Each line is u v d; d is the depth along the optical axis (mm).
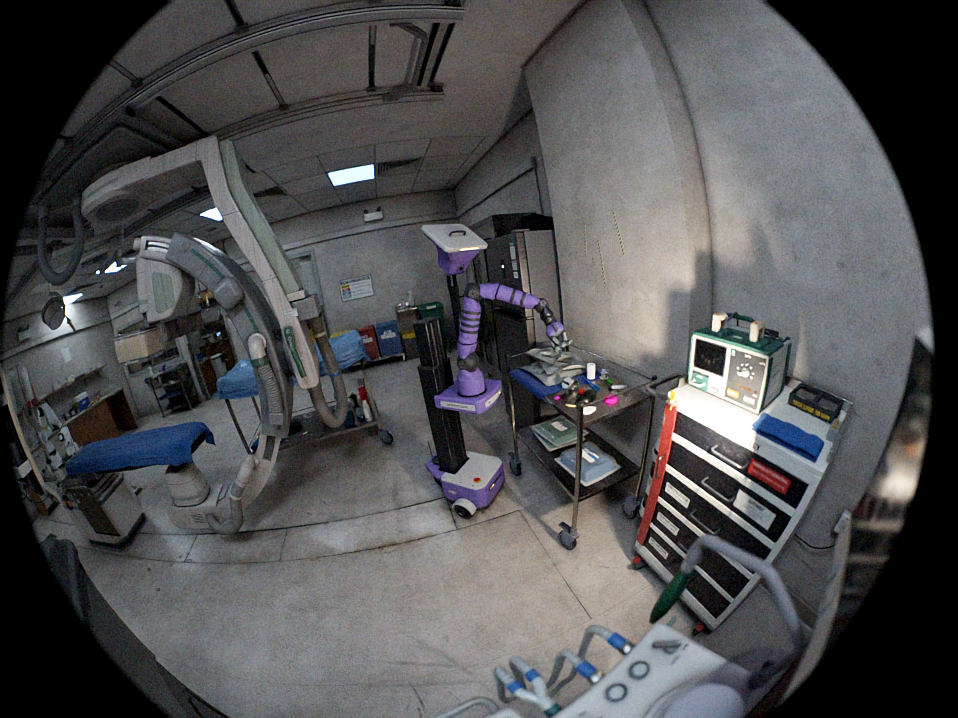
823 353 575
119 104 406
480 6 833
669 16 540
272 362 1477
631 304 1366
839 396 511
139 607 721
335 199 4211
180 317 2959
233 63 747
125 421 3568
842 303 465
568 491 1377
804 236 556
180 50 424
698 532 801
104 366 3127
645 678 270
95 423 2514
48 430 911
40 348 1443
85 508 872
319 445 2874
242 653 774
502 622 1078
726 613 587
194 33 384
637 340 1381
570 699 639
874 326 342
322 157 2511
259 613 1056
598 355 1734
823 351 574
